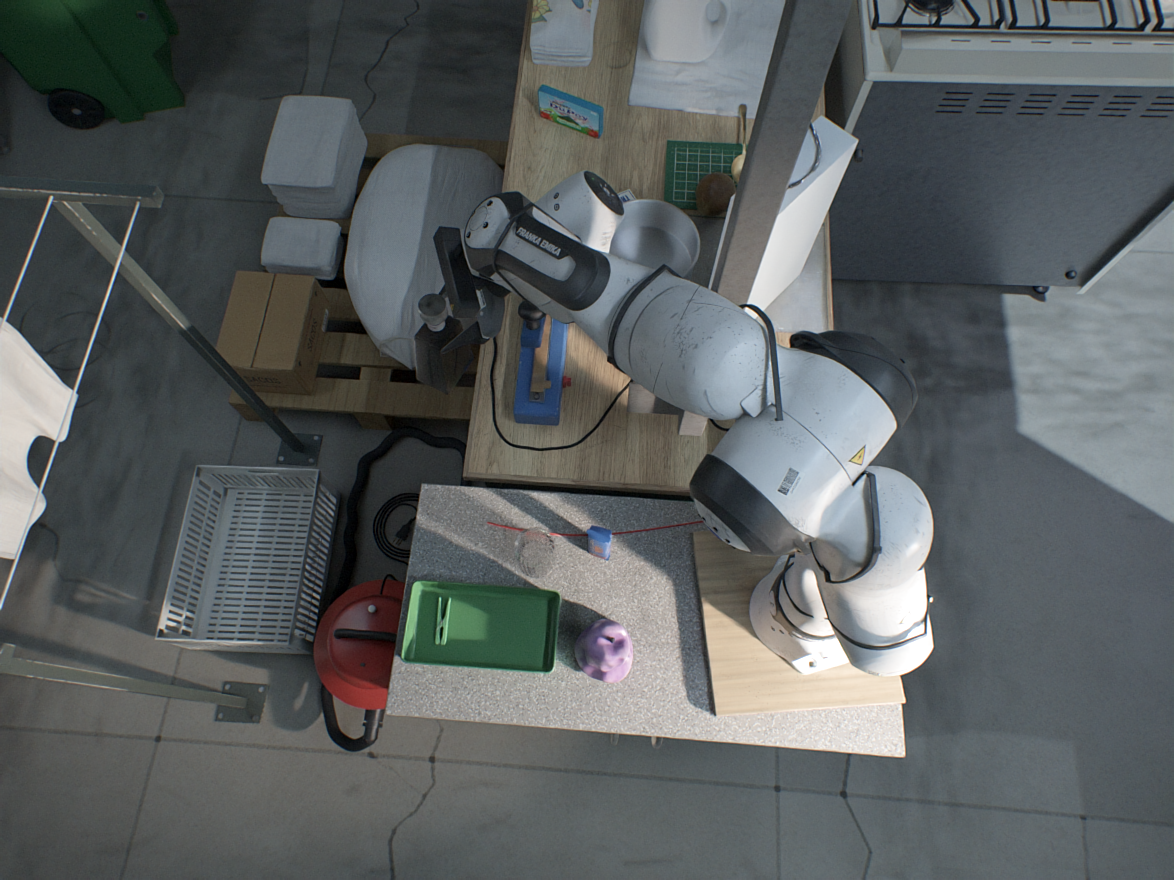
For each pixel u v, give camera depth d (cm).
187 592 211.4
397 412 226.5
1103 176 198.9
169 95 278.8
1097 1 173.9
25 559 225.3
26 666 128.8
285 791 202.9
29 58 252.7
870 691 122.7
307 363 223.7
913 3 177.0
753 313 155.7
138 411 241.5
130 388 244.3
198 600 217.5
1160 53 162.6
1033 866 195.6
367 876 195.8
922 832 198.4
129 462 235.6
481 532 134.0
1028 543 224.6
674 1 168.9
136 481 233.4
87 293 256.7
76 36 249.6
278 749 206.5
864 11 176.0
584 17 185.8
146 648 216.1
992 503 228.9
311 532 209.1
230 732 208.1
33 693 212.2
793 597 107.0
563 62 183.9
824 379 66.1
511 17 298.9
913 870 195.4
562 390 154.5
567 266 77.2
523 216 84.5
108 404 242.4
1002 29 174.8
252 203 269.1
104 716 209.9
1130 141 187.9
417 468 234.2
